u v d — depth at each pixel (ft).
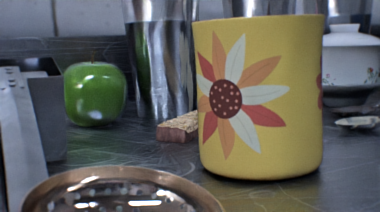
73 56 2.078
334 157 1.078
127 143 1.337
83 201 0.666
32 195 0.587
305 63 0.888
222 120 0.912
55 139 1.128
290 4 1.805
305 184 0.891
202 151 0.985
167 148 1.248
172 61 1.686
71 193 0.657
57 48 2.048
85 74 1.561
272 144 0.886
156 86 1.704
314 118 0.921
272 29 0.852
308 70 0.895
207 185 0.911
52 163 1.150
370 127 1.309
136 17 1.670
